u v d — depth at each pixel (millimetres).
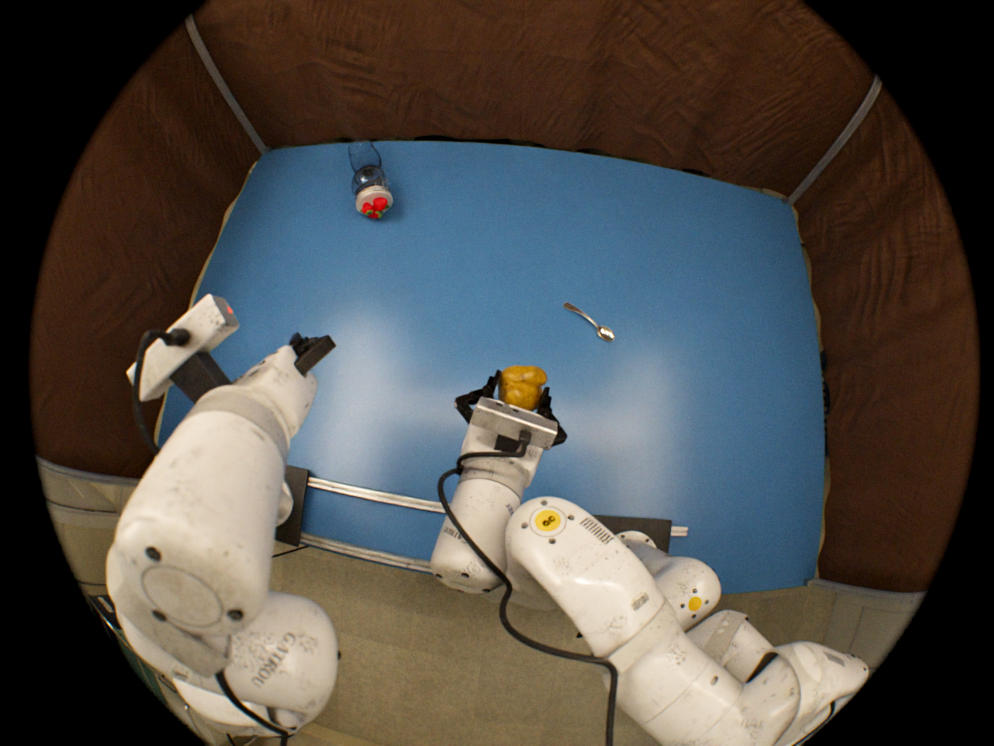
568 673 1290
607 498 791
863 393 704
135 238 671
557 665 1302
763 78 640
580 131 967
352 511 788
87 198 445
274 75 781
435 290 921
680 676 219
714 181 1016
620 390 852
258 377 237
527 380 568
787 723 140
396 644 1329
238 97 845
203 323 201
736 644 335
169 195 741
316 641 160
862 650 890
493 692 1271
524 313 902
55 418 440
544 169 1019
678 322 894
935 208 376
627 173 1017
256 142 1025
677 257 941
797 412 830
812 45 457
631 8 580
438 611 1370
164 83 534
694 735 181
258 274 948
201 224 902
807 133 745
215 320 203
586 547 278
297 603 175
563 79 804
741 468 799
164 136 650
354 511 788
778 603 1322
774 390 846
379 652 1317
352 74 820
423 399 852
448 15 651
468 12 642
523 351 878
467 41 725
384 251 953
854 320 741
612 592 249
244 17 544
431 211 984
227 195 992
